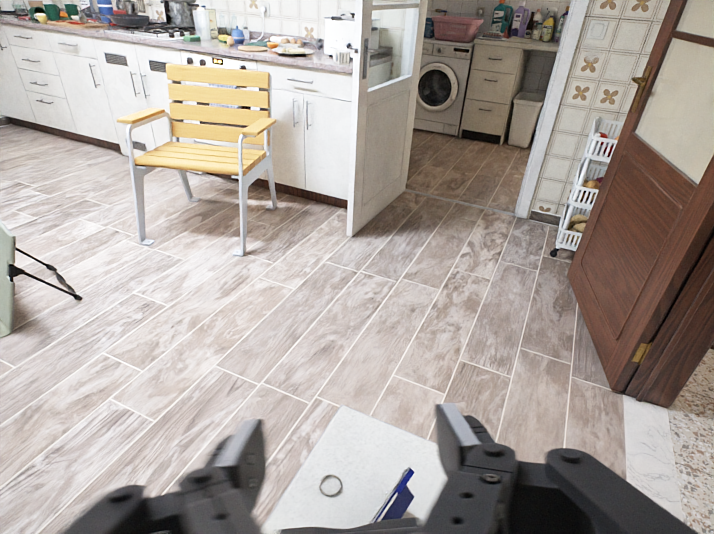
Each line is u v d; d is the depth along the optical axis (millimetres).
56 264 2294
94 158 3549
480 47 4039
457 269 2457
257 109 2847
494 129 4333
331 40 2643
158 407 1586
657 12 2246
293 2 2995
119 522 102
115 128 3491
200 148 2577
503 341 1978
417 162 3875
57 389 1630
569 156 2740
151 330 1918
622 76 2433
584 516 109
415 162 3872
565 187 2838
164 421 1539
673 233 1482
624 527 87
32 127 4040
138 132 3402
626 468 1483
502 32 4303
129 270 2283
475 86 4216
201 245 2526
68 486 1333
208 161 2395
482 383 1763
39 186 3061
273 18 3109
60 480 1347
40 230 2570
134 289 2153
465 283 2346
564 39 2461
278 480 1382
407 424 1581
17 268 1780
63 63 3380
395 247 2623
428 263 2494
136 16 3210
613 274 1882
